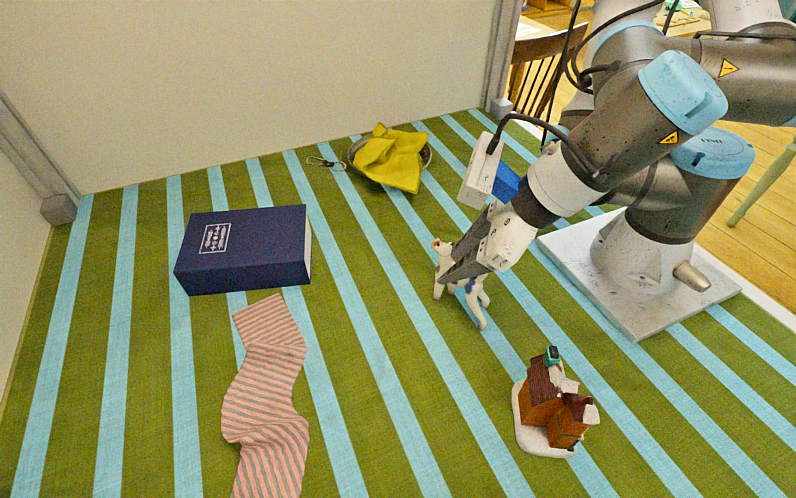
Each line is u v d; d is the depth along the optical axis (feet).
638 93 0.907
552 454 1.342
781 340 1.673
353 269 1.975
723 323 1.735
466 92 3.058
